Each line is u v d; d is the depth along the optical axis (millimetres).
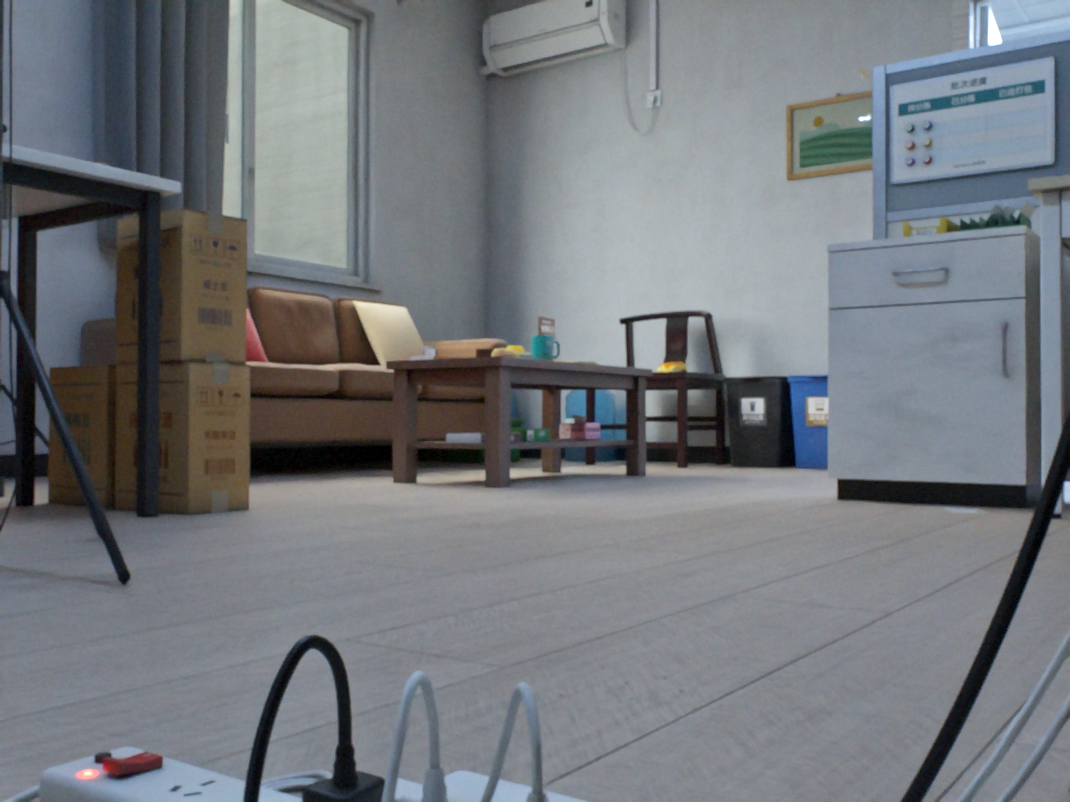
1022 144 2971
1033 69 2957
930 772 394
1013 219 2717
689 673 910
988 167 3022
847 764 671
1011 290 2616
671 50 5481
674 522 2252
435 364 3500
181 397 2411
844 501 2849
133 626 1110
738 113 5259
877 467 2800
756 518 2349
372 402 4278
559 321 5862
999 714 786
